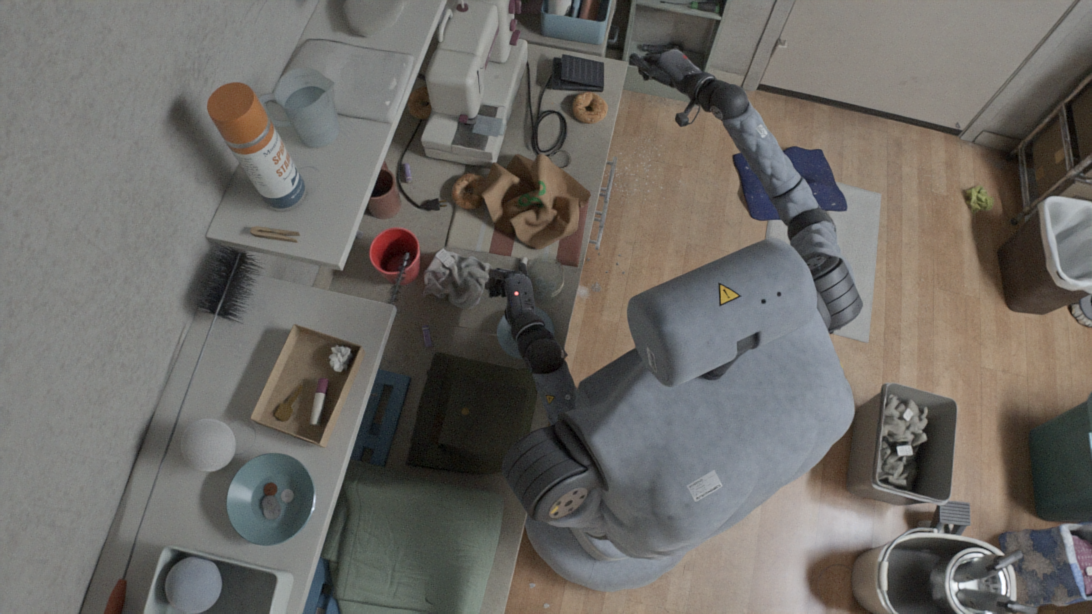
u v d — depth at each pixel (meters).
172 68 0.834
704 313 0.742
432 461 1.340
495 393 1.353
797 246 1.201
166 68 0.822
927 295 2.500
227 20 0.926
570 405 1.220
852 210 2.630
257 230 0.991
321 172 1.038
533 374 1.238
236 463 0.929
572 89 1.684
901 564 2.123
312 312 1.016
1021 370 2.388
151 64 0.792
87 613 0.847
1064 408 2.332
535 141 1.616
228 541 0.889
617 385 0.966
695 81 1.300
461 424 1.324
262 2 1.002
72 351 0.762
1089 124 2.250
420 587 1.233
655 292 0.769
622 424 0.878
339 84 1.093
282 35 1.086
